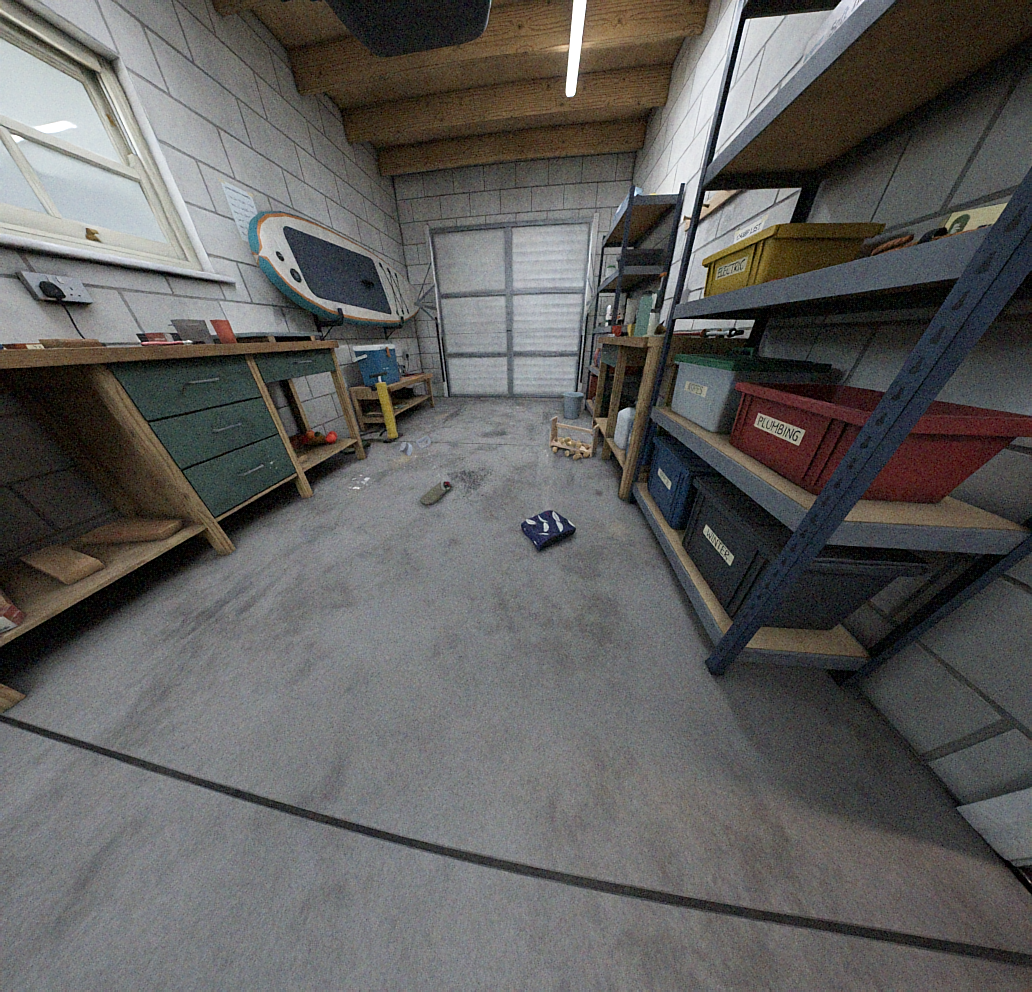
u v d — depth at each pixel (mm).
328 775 577
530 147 2670
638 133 2519
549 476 1870
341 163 2361
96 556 937
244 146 1582
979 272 293
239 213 1582
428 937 408
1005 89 484
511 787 564
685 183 1742
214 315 1495
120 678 740
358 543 1280
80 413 939
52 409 942
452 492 1698
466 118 2243
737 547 734
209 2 1357
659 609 945
